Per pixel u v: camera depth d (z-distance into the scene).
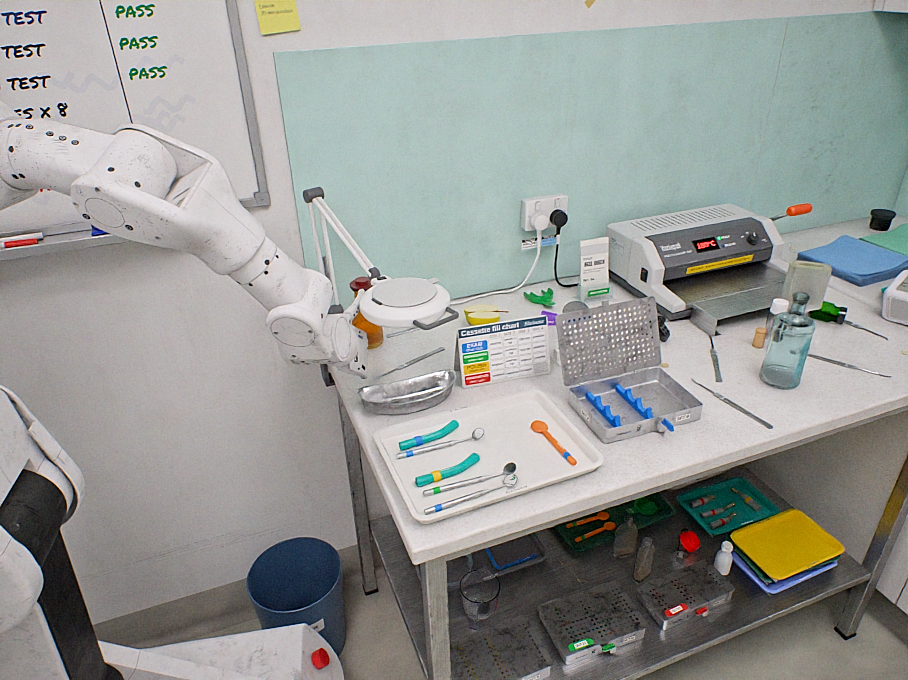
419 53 1.359
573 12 1.445
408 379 1.290
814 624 1.832
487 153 1.519
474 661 1.438
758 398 1.265
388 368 1.393
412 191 1.494
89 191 0.779
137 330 1.416
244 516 1.751
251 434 1.641
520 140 1.534
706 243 1.608
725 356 1.400
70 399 1.432
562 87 1.511
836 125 1.874
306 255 1.472
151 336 1.433
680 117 1.668
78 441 1.483
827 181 1.964
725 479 1.969
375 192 1.463
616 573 1.679
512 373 1.337
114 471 1.550
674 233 1.618
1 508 0.847
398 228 1.523
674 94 1.630
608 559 1.719
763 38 1.650
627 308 1.275
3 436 0.862
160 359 1.465
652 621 1.556
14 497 0.869
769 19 1.631
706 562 1.656
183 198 0.812
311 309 0.941
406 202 1.501
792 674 1.707
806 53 1.720
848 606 1.754
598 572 1.683
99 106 1.192
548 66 1.476
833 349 1.414
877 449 1.685
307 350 0.979
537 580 1.666
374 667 1.753
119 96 1.196
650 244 1.571
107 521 1.605
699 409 1.197
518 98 1.484
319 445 1.734
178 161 0.862
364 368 1.191
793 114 1.798
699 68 1.622
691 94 1.648
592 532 1.782
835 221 2.058
